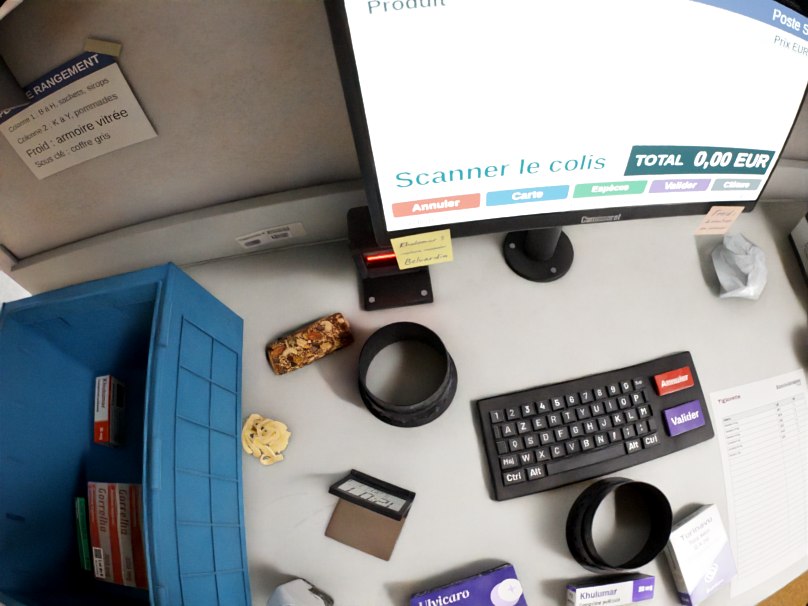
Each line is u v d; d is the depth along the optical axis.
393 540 0.481
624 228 0.630
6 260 0.586
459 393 0.552
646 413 0.498
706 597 0.372
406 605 0.448
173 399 0.387
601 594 0.393
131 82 0.388
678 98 0.273
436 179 0.340
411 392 0.558
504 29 0.235
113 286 0.422
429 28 0.233
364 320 0.605
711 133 0.300
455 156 0.321
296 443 0.543
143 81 0.391
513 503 0.489
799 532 0.395
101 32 0.318
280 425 0.538
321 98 0.461
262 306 0.629
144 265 0.657
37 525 0.399
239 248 0.654
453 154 0.320
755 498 0.438
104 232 0.603
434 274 0.625
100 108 0.401
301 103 0.464
